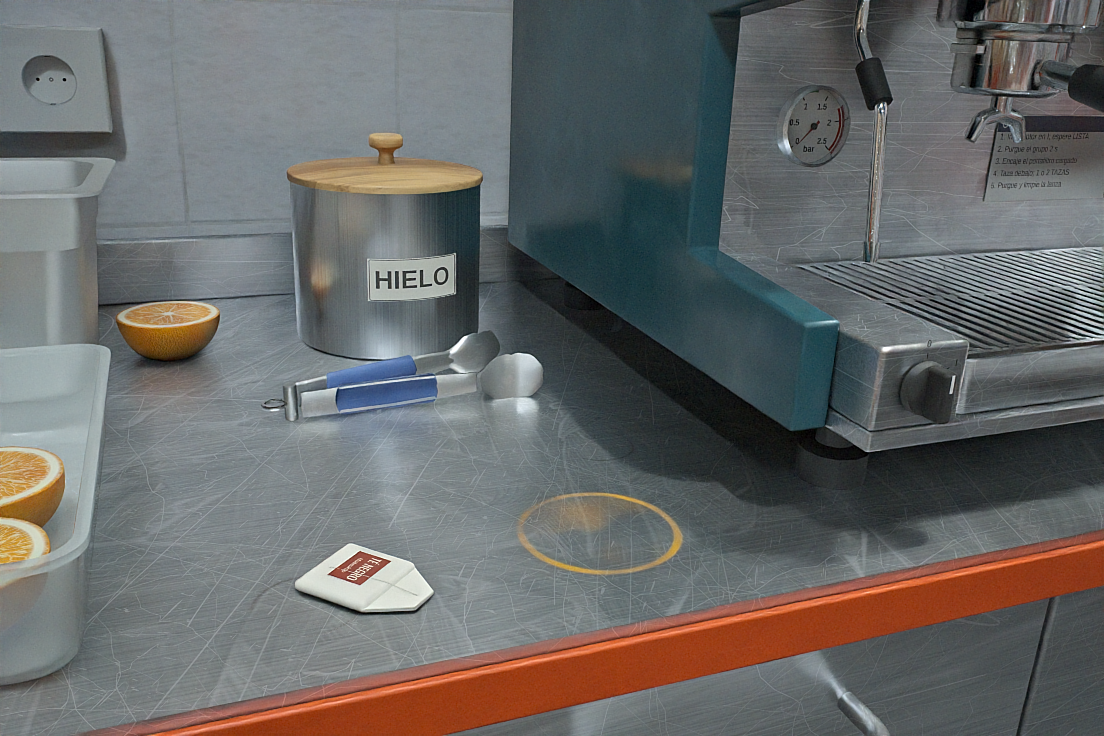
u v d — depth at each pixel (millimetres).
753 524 551
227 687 401
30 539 432
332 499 559
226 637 432
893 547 533
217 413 670
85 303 668
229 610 452
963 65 636
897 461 641
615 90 721
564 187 831
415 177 760
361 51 917
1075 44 767
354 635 438
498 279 1029
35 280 634
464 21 943
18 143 840
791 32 672
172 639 429
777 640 486
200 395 699
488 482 587
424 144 968
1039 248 824
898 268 731
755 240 718
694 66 612
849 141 719
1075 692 626
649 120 675
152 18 846
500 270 1027
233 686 401
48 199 617
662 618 462
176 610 450
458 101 966
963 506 583
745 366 587
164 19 849
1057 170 801
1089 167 813
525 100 902
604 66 736
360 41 914
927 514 572
